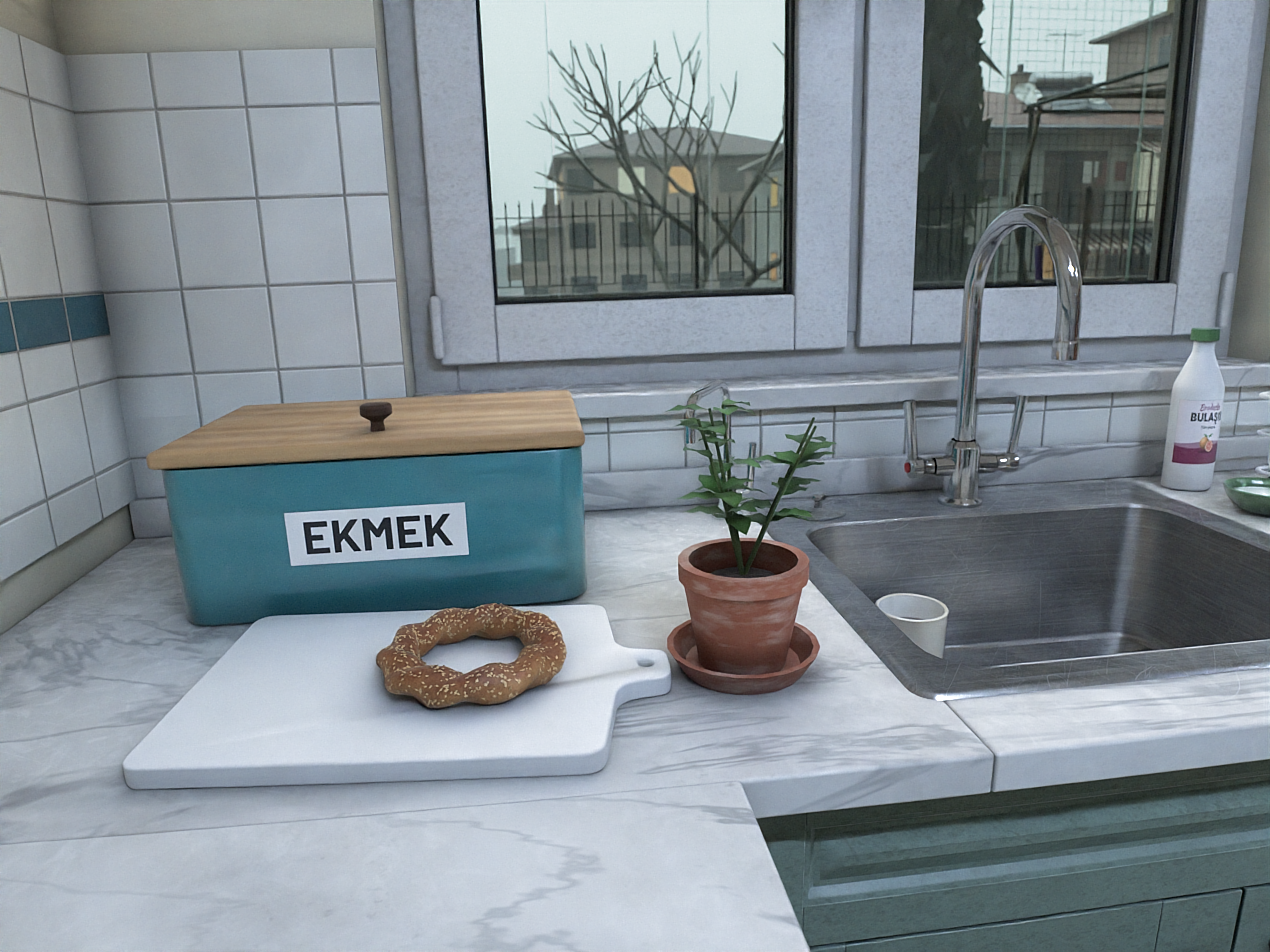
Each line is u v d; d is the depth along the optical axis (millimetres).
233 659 668
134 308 983
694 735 572
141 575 909
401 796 514
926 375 1138
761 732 572
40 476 831
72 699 642
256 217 975
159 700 638
